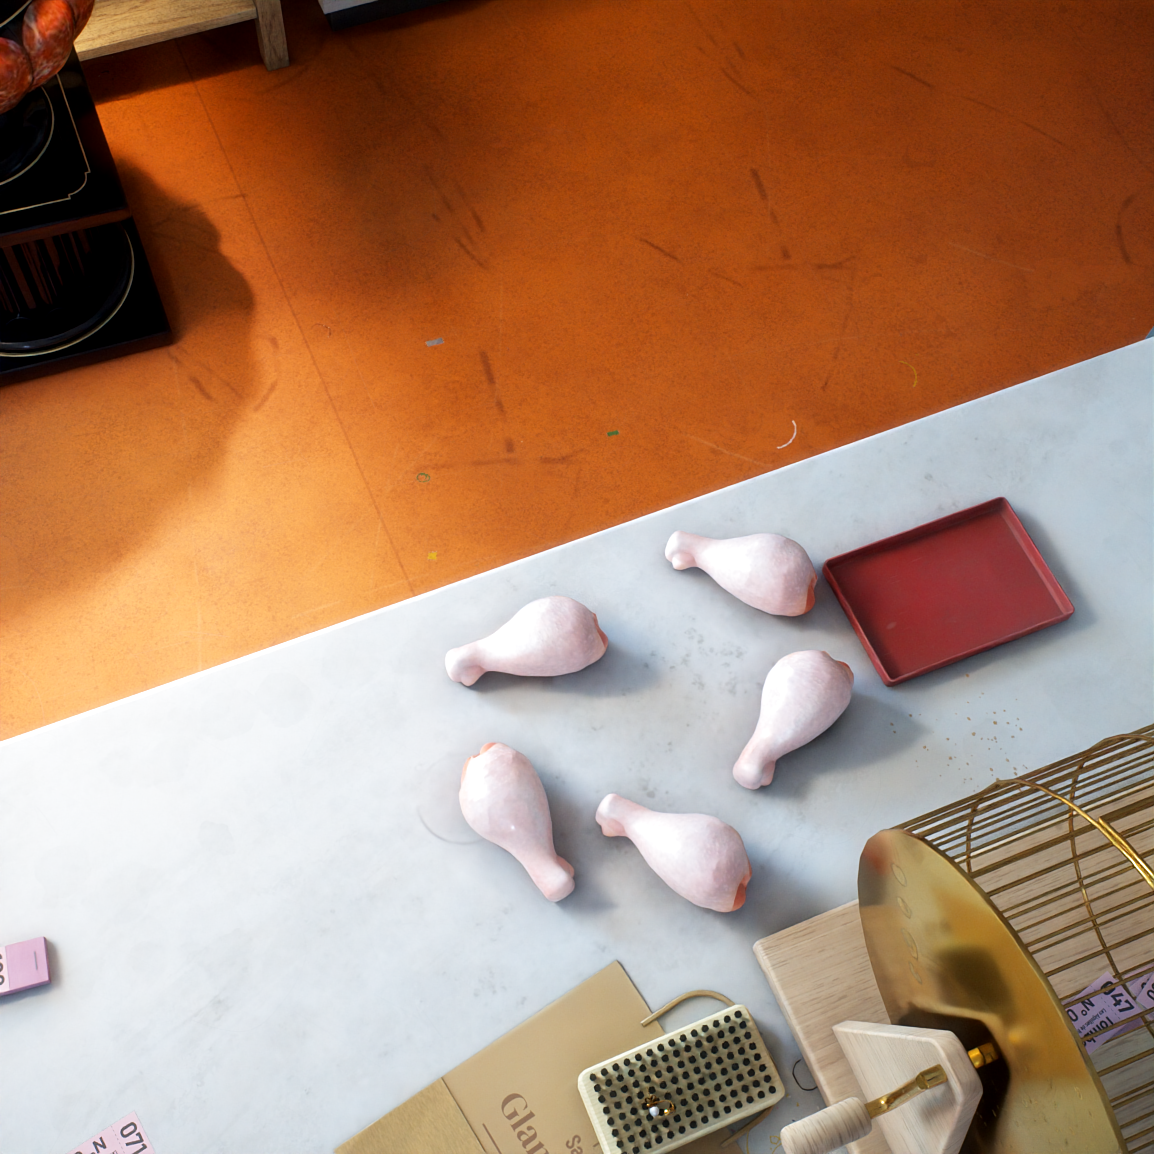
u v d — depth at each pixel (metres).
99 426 2.118
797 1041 1.087
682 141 2.382
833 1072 1.070
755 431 2.171
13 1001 1.081
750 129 2.399
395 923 1.115
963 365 2.235
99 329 2.145
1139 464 1.312
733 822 1.159
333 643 1.205
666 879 1.111
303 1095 1.063
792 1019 1.084
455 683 1.196
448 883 1.129
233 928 1.108
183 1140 1.048
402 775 1.162
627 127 2.388
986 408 1.328
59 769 1.151
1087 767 1.014
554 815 1.155
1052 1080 0.828
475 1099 1.065
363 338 2.201
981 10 2.522
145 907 1.111
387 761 1.166
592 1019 1.091
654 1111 1.034
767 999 1.106
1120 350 1.361
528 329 2.223
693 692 1.203
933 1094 0.932
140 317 2.157
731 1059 1.062
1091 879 1.137
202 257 2.244
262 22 2.310
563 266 2.273
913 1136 0.995
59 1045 1.070
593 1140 1.058
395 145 2.349
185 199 2.285
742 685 1.207
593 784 1.166
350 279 2.242
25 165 1.909
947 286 2.293
